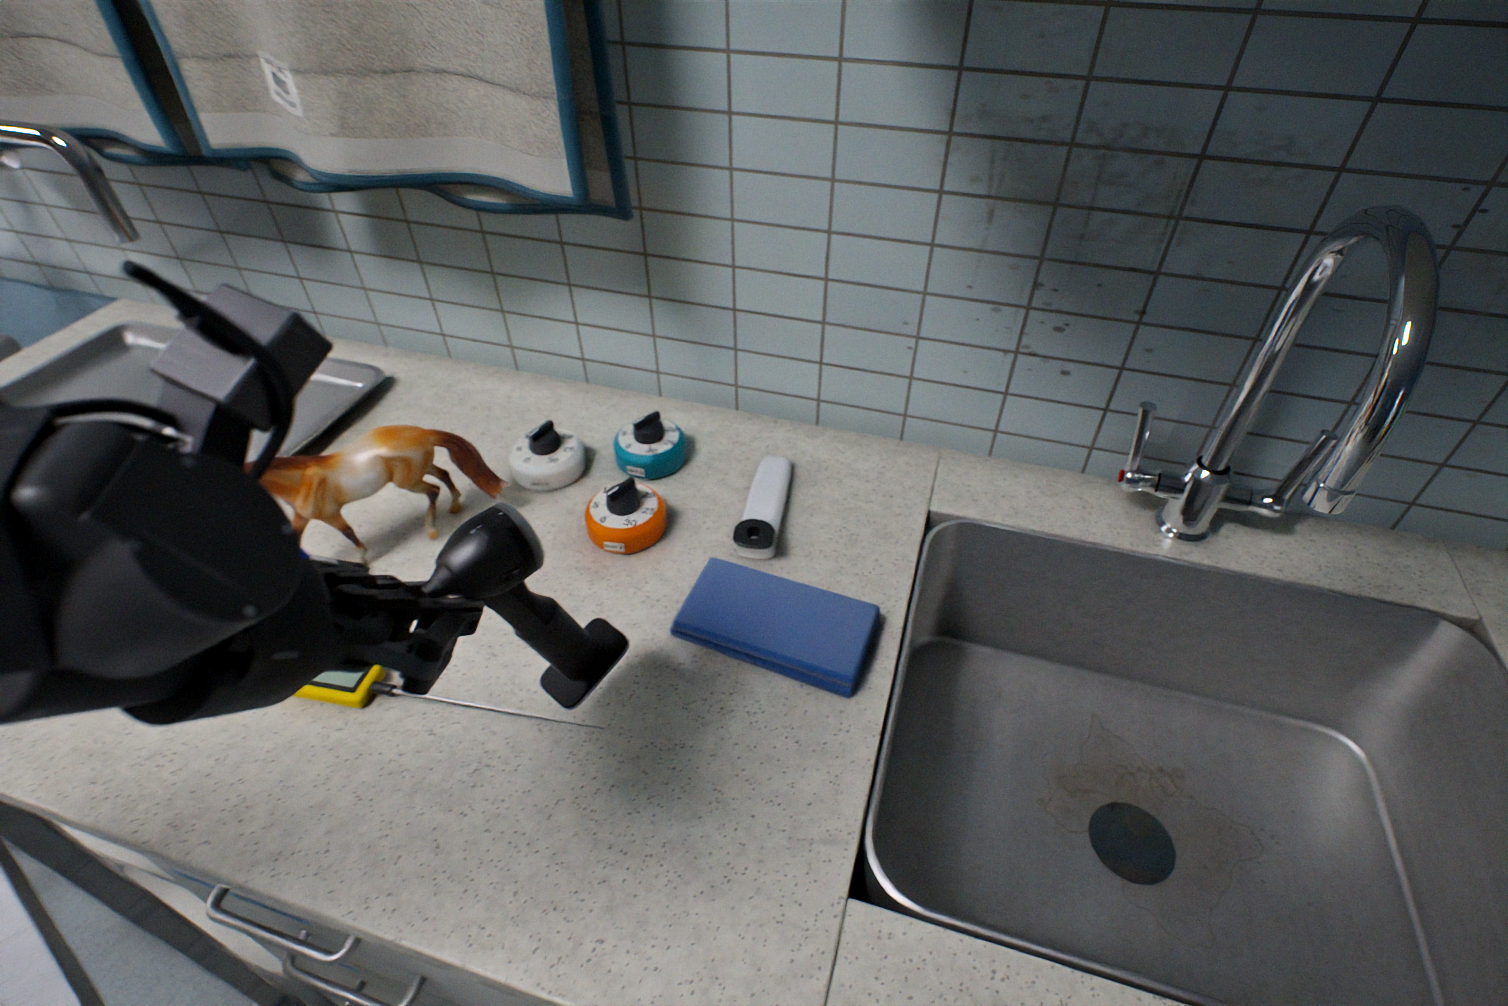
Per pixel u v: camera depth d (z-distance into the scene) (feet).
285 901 1.710
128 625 0.727
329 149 2.196
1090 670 2.877
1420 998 2.106
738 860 1.764
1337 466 1.585
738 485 2.720
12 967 1.732
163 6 2.139
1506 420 2.221
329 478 2.188
